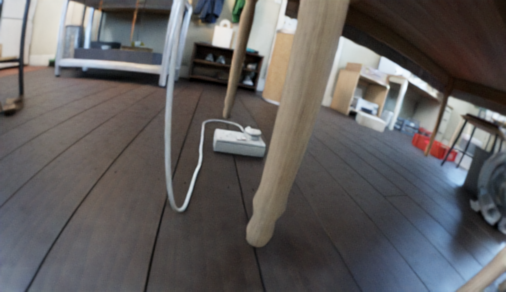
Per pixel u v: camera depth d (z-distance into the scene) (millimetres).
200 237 287
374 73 2224
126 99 926
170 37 1256
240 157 587
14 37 1326
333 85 2663
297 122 217
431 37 711
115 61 1336
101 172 362
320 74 197
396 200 516
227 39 2046
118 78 1521
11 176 238
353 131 1422
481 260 249
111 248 219
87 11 1778
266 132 876
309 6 177
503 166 466
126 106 817
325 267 269
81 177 326
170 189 246
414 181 705
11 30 1226
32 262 140
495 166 493
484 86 789
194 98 1247
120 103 842
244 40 826
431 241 338
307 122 218
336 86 2637
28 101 609
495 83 637
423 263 273
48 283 131
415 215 446
